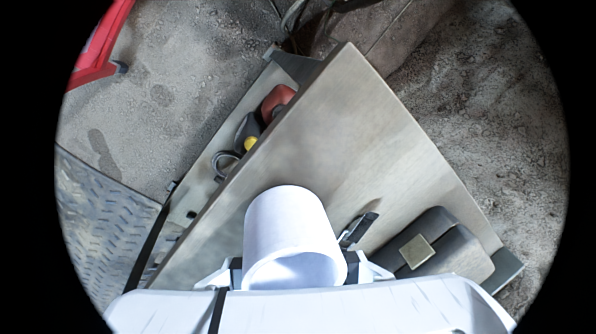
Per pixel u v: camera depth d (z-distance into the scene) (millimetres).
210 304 104
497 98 792
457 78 900
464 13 915
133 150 954
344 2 858
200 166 855
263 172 185
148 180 1037
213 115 966
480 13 887
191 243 204
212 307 102
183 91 891
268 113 661
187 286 232
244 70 907
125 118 882
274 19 839
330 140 184
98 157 926
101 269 1224
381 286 116
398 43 983
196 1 749
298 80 252
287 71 343
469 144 764
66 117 801
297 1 586
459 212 271
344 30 911
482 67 842
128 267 1262
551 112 662
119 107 856
